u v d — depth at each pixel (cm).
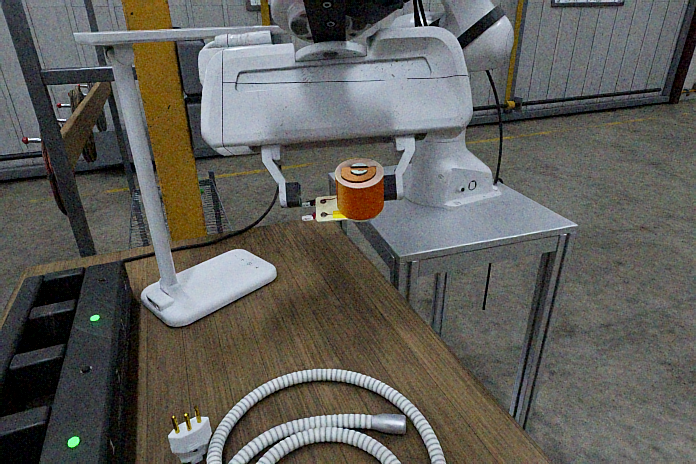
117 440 38.8
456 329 198.9
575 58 566.7
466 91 31.9
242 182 374.9
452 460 40.3
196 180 85.7
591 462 139.8
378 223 90.6
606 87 606.8
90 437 35.7
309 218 33.3
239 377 49.8
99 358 43.9
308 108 32.4
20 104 368.5
